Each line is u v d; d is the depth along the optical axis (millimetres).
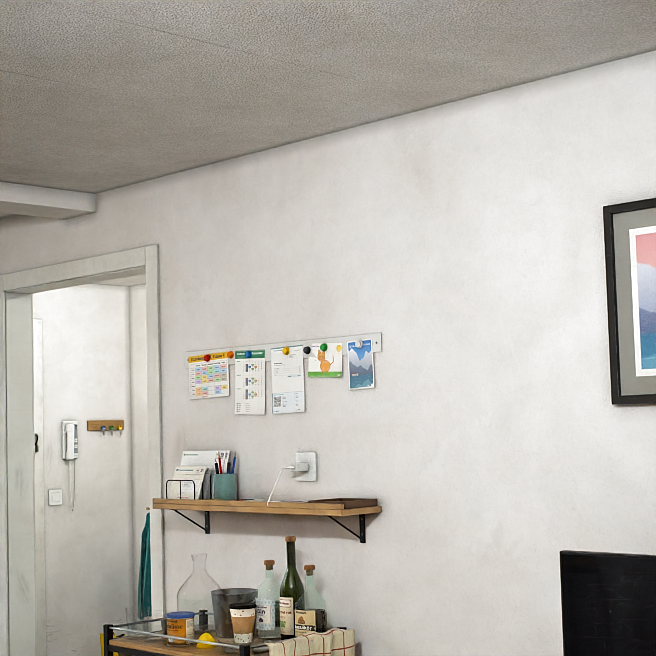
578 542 3273
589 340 3271
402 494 3702
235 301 4252
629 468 3175
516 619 3401
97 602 7568
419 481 3658
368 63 3213
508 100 3480
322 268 3967
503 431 3454
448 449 3587
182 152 4172
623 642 2913
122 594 7698
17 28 2856
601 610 2958
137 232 4649
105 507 7658
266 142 4062
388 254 3773
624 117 3220
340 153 3929
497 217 3493
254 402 4161
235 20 2847
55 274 4998
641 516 3147
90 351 7665
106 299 7776
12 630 5177
